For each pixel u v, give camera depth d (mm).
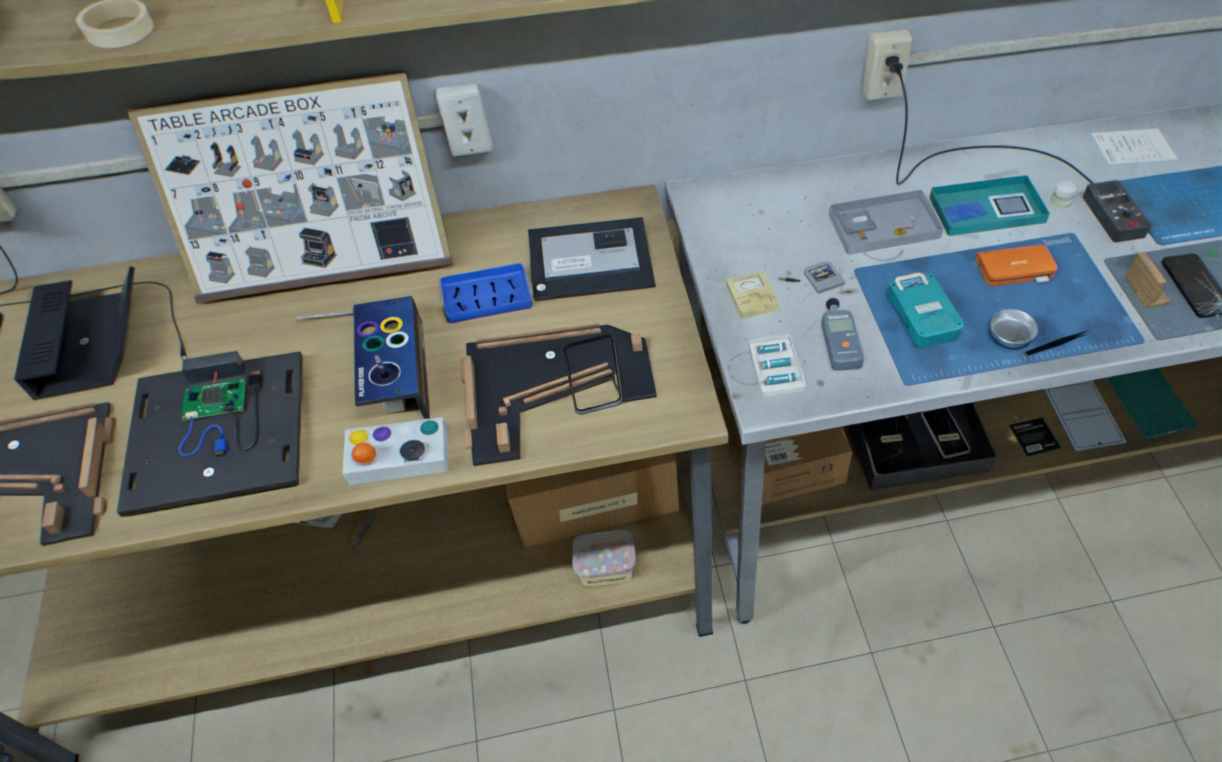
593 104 1701
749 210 1823
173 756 2006
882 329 1642
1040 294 1693
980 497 2402
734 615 2205
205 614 2001
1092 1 1764
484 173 1765
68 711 1875
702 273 1723
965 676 2124
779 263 1739
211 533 1411
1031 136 1961
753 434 1521
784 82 1755
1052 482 2430
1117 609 2224
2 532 1395
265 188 1590
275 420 1494
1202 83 1986
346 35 1377
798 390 1559
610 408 1539
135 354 1598
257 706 2072
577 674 2119
